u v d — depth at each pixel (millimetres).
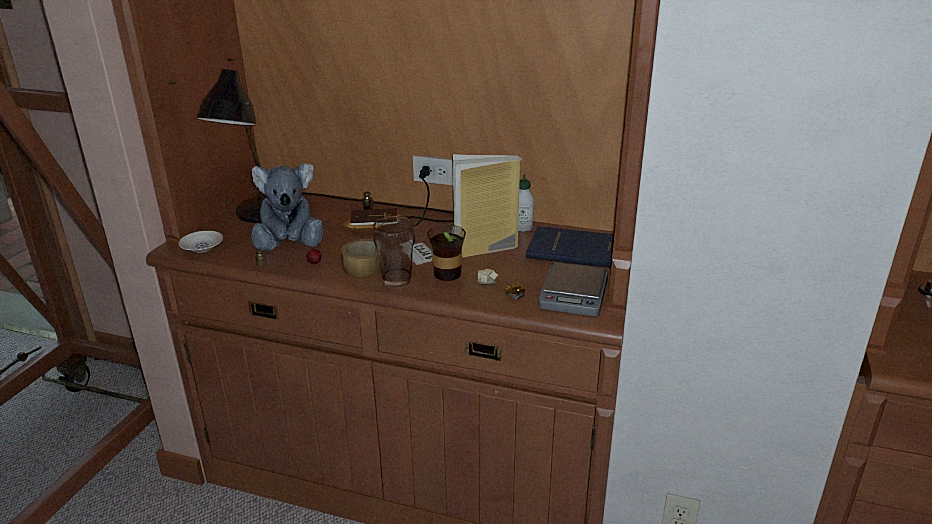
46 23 2146
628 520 1718
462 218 1707
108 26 1585
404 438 1827
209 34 1842
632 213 1421
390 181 2019
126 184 1725
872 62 1130
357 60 1884
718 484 1589
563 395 1643
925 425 1379
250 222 1938
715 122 1244
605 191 1837
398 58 1847
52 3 1555
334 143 2019
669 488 1636
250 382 1913
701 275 1379
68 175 2399
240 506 2085
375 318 1679
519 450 1726
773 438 1493
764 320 1381
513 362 1613
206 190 1917
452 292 1619
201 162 1882
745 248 1329
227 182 1999
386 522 1996
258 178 1781
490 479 1800
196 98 1829
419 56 1827
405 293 1617
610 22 1649
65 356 2508
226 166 1985
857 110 1168
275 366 1853
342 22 1849
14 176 2222
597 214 1872
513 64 1762
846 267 1288
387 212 1929
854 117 1174
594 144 1790
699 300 1404
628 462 1639
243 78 2002
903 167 1185
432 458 1829
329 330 1740
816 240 1282
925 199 1245
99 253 2522
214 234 1838
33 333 2862
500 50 1756
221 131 1943
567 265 1661
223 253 1790
